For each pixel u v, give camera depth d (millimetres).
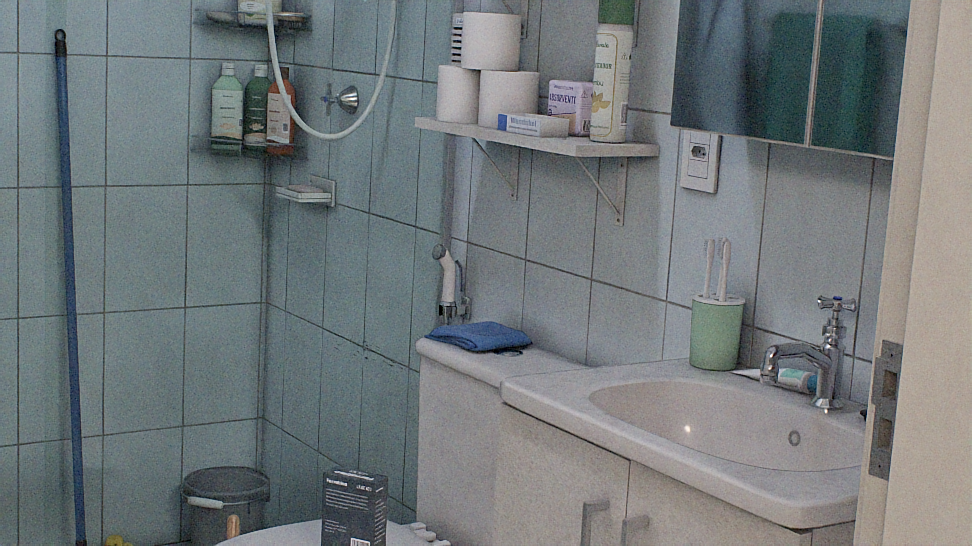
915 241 1317
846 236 2038
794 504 1577
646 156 2396
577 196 2560
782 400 2015
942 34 1280
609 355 2506
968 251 1268
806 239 2102
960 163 1271
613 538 1857
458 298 2911
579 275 2570
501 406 2061
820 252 2080
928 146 1299
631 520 1782
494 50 2537
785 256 2139
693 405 2100
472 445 2540
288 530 2563
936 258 1298
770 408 2015
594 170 2516
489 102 2519
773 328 2167
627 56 2324
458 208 2894
